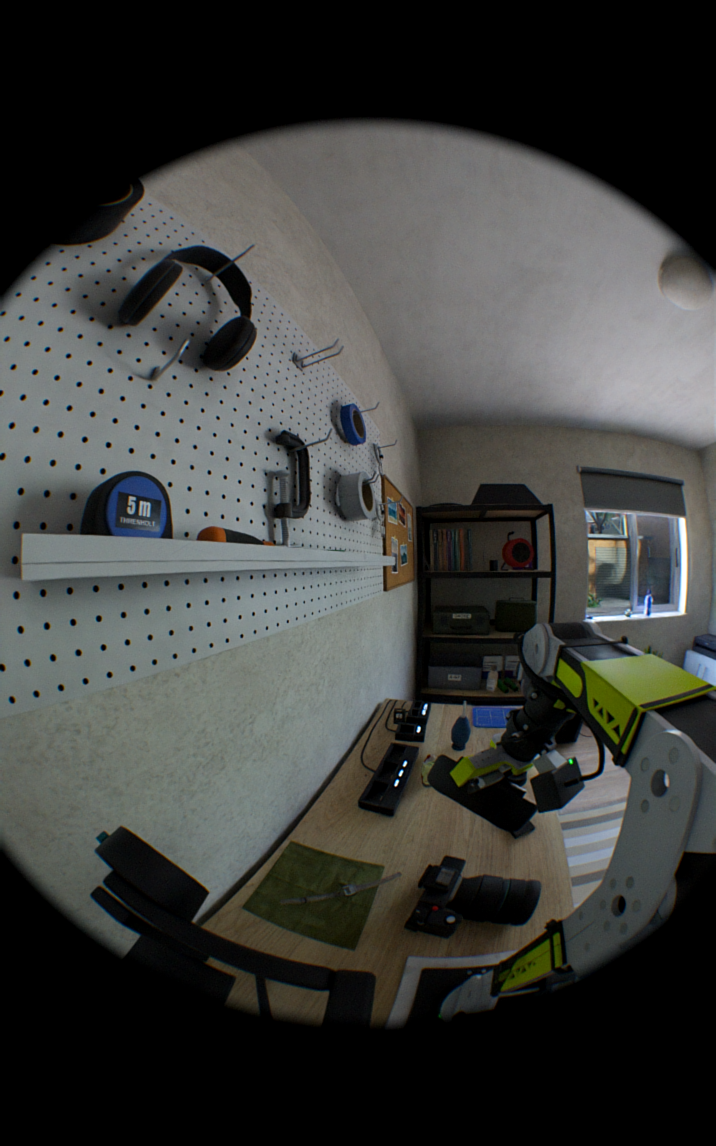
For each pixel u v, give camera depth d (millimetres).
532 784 181
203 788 219
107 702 142
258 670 360
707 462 858
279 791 358
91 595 131
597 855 368
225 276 148
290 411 385
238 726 305
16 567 64
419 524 1624
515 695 1448
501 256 366
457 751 604
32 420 53
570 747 1293
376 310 781
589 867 327
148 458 174
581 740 1321
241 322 173
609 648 149
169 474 201
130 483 117
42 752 56
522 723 231
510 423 1746
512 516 1771
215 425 247
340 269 531
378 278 586
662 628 1310
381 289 650
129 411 141
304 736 460
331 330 536
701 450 895
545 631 215
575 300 439
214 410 240
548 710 206
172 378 173
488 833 304
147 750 167
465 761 217
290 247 273
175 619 215
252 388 292
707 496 975
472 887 158
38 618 82
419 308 754
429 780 315
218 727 271
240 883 188
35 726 61
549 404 1351
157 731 187
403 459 1405
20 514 64
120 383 120
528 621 1503
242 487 304
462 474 1942
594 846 431
